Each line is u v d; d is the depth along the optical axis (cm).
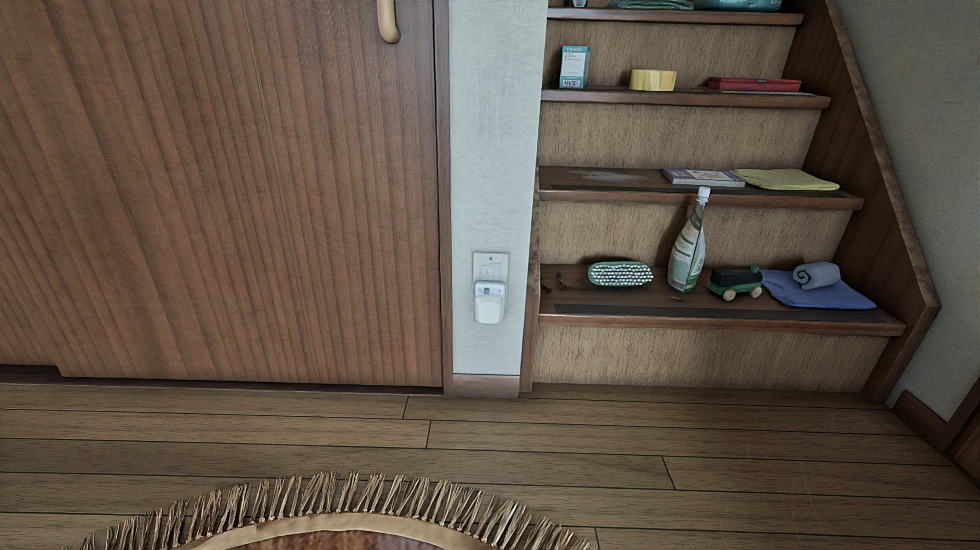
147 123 75.2
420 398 98.5
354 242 84.8
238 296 90.6
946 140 90.0
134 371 100.0
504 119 72.7
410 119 74.3
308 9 67.2
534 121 72.8
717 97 116.2
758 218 109.4
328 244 85.0
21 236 85.1
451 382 97.4
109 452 83.6
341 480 79.4
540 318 93.7
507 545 69.7
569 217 109.9
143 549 67.6
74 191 80.9
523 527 72.4
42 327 94.7
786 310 97.5
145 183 80.0
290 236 84.4
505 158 75.6
